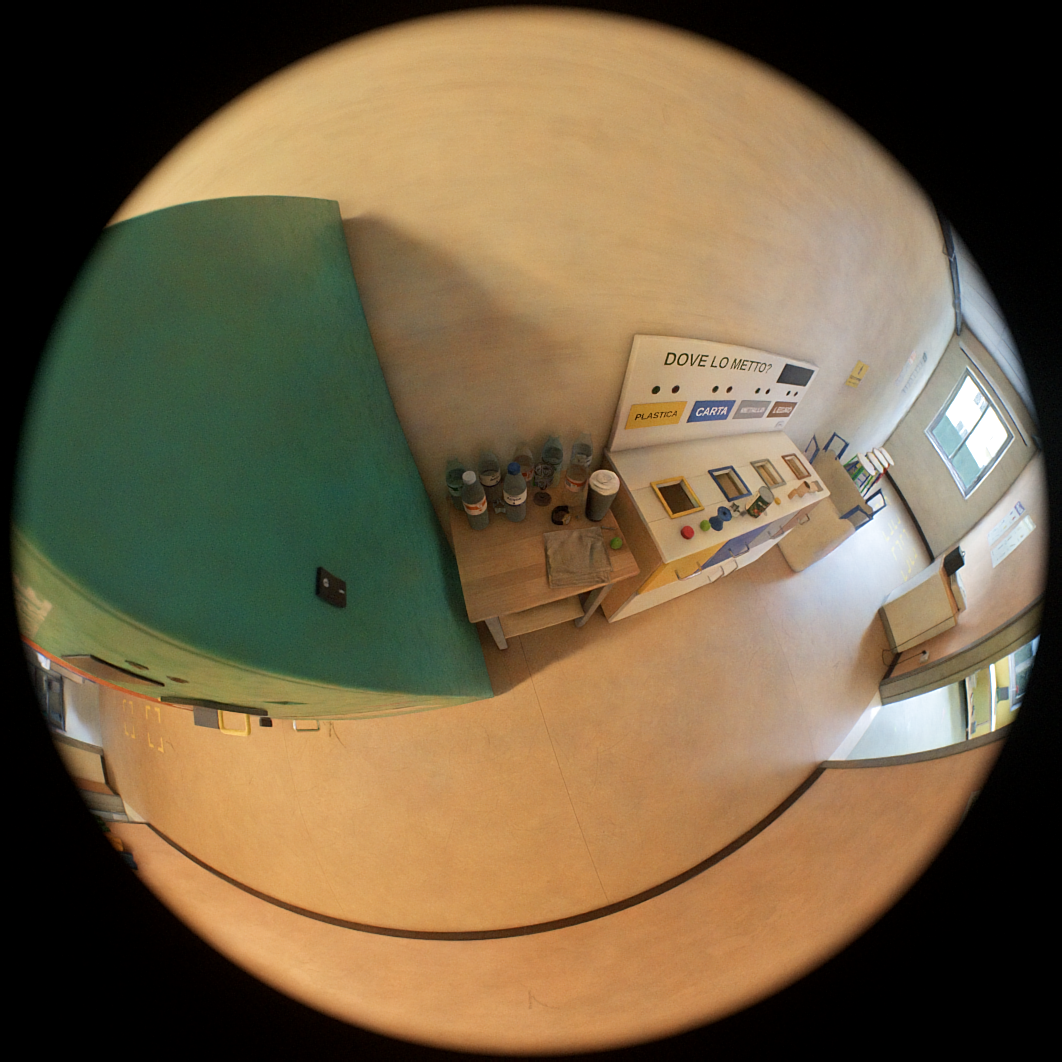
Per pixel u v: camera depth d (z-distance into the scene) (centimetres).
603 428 93.0
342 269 28.7
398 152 18.2
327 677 17.1
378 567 35.0
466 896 69.2
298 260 16.1
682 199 32.3
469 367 63.2
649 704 125.6
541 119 16.9
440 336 54.4
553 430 88.3
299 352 19.8
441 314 50.1
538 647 141.9
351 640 22.8
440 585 76.0
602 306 56.8
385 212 28.1
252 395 13.3
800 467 104.0
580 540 87.7
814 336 67.9
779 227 32.8
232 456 11.6
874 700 98.8
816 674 121.6
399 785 102.1
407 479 64.5
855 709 100.8
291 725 109.4
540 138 20.9
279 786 87.3
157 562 5.5
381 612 32.0
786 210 26.9
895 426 185.9
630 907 58.8
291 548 17.2
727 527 84.1
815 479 98.9
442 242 37.0
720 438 106.8
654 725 119.8
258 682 13.4
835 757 87.1
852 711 100.8
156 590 5.2
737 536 85.7
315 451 23.1
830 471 152.8
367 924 44.3
